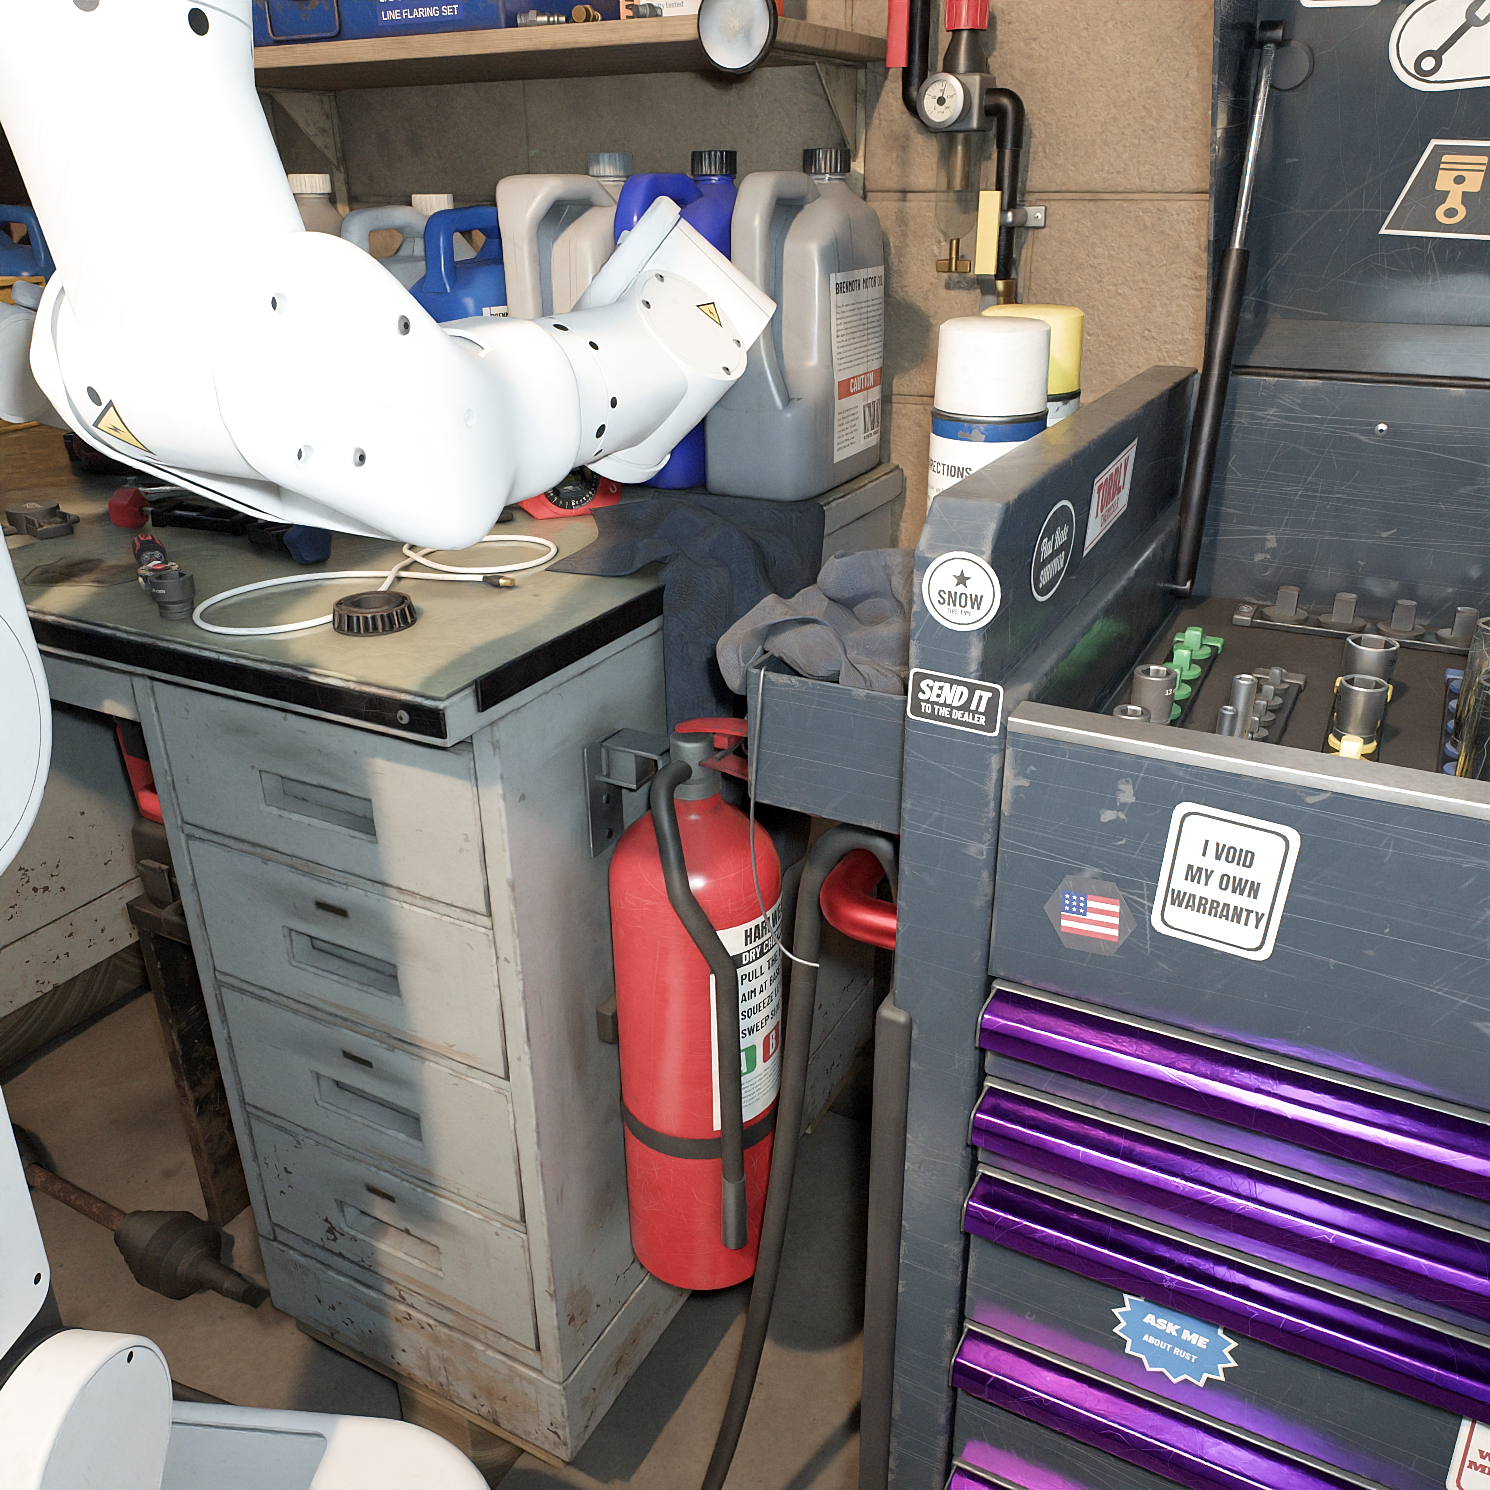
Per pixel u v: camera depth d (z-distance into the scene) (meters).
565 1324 1.068
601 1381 1.147
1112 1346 0.619
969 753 0.531
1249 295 0.864
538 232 1.303
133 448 0.488
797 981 0.795
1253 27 0.751
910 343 1.346
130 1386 0.688
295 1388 1.416
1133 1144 0.558
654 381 0.656
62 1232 1.630
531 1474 1.319
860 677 0.627
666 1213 1.009
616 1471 1.321
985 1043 0.557
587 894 0.969
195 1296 1.534
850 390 1.253
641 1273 1.182
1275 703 0.676
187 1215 1.544
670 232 0.738
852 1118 1.810
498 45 1.113
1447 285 0.805
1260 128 0.757
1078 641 0.615
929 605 0.514
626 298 0.681
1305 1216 0.519
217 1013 1.125
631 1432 1.362
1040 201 1.232
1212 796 0.490
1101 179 1.199
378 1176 1.100
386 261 1.423
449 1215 1.070
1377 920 0.477
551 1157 0.996
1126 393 0.745
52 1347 0.667
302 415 0.441
